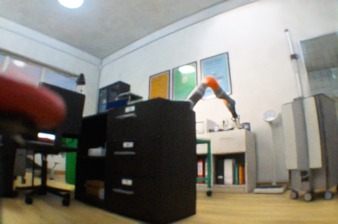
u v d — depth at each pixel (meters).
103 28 4.191
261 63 2.766
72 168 2.641
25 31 3.778
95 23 4.001
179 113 1.336
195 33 3.641
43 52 4.141
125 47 4.944
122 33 4.410
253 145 2.533
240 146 2.280
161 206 1.072
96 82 5.307
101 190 1.504
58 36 4.332
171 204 1.142
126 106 1.362
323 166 1.362
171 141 1.227
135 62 4.552
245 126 2.578
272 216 1.107
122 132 1.335
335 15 2.124
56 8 3.405
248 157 2.294
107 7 3.549
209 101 3.193
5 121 0.321
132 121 1.295
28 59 3.939
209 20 3.499
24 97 0.305
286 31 2.566
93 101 5.161
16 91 0.293
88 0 3.314
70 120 1.456
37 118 0.399
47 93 0.360
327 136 1.393
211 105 3.157
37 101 0.330
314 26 2.322
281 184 2.273
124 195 1.213
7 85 0.280
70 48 4.747
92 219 1.079
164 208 1.088
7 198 1.178
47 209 1.138
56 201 1.423
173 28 4.026
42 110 0.353
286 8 2.622
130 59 4.697
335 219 0.795
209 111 3.159
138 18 3.918
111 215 1.220
